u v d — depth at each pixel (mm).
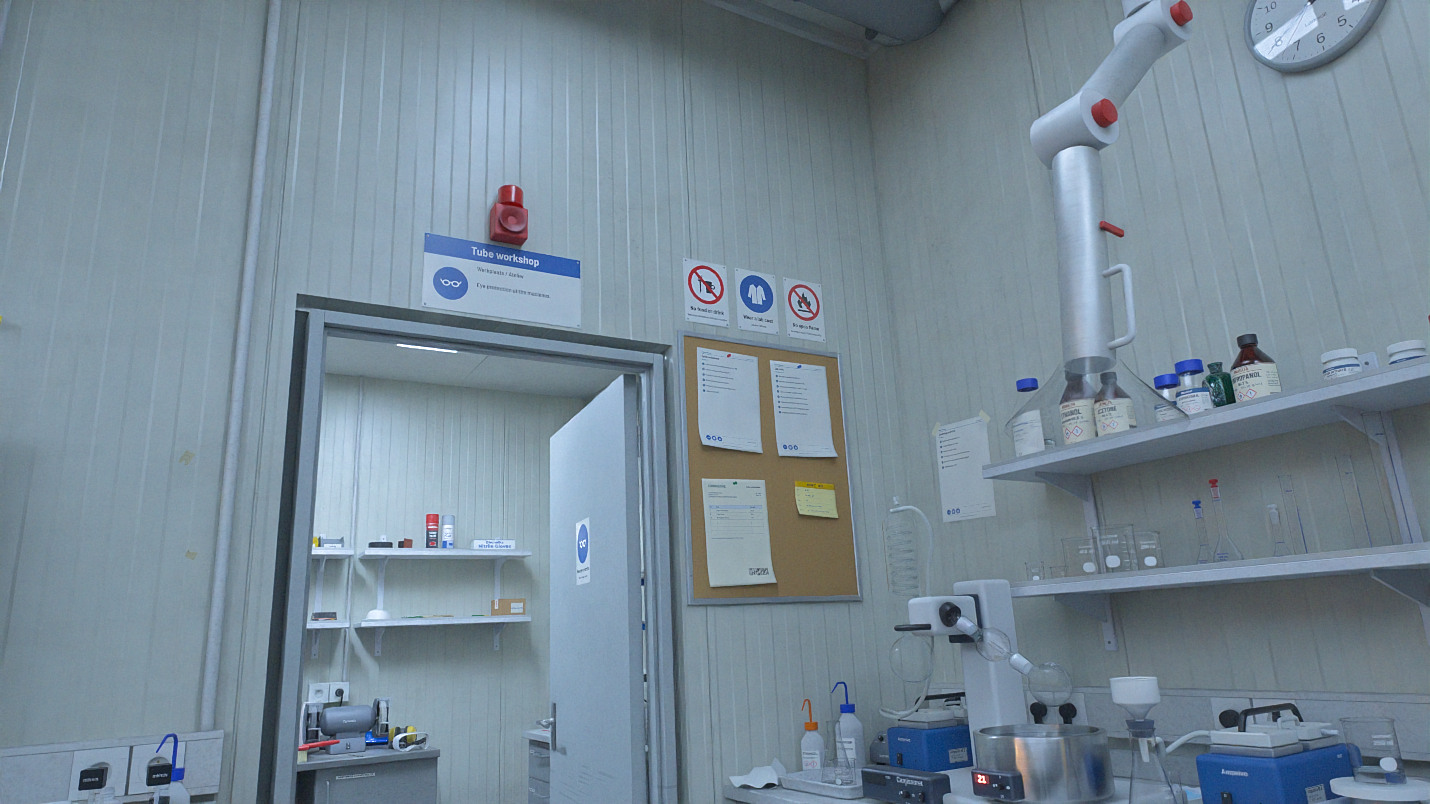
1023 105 2592
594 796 2539
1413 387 1535
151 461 1819
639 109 2683
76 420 1771
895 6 2730
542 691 4788
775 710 2408
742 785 2215
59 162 1868
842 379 2808
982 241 2683
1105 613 2195
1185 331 2098
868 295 2978
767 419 2625
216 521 1851
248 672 1813
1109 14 2363
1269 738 1507
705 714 2301
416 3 2389
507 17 2525
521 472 5033
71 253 1838
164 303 1902
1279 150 1948
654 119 2702
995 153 2670
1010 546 2486
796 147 2979
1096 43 2391
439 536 4716
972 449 2640
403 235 2209
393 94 2290
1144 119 2244
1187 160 2133
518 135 2447
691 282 2618
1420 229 1705
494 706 4643
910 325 2925
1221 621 1963
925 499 2792
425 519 4701
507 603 4615
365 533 4533
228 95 2078
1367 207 1788
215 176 2019
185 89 2033
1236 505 1958
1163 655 2072
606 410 2676
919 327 2887
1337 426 1798
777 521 2553
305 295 2062
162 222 1940
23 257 1794
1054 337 2422
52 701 1645
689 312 2588
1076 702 2196
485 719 4604
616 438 2569
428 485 4753
